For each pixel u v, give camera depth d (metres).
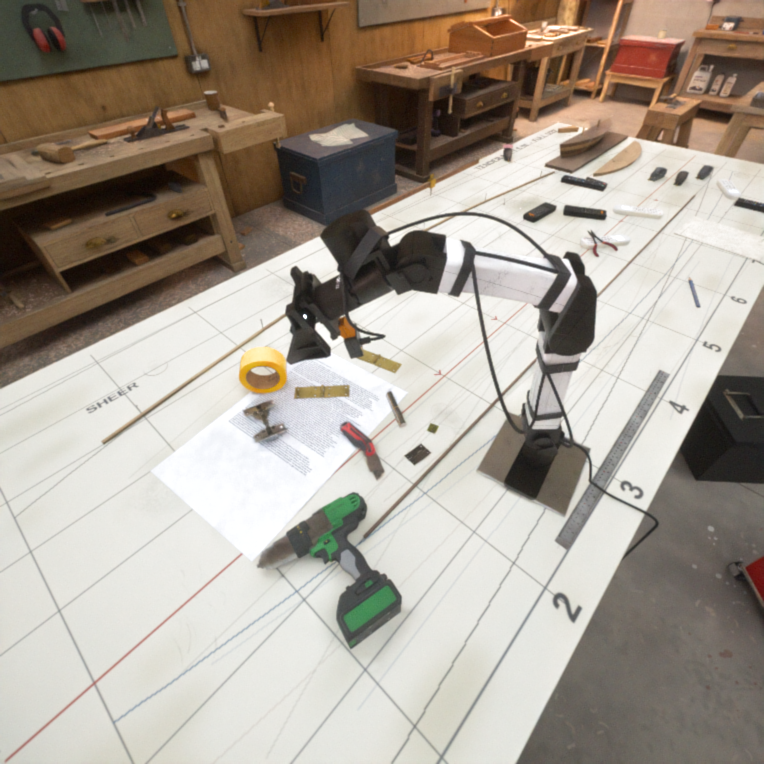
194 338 1.216
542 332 0.683
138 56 2.534
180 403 1.043
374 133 3.429
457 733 0.601
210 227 2.760
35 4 2.096
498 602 0.720
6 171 1.893
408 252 0.549
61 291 2.362
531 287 0.575
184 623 0.702
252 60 3.036
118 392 1.071
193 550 0.788
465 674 0.649
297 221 3.475
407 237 0.581
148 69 2.616
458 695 0.631
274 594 0.733
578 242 1.584
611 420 0.992
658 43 5.236
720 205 1.794
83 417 1.014
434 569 0.759
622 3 5.348
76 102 2.442
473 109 4.035
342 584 0.743
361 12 3.457
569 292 0.566
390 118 4.268
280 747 0.592
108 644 0.682
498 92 4.197
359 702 0.627
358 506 0.790
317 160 3.049
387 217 1.746
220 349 1.182
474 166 2.138
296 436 0.966
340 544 0.752
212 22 2.744
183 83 2.790
